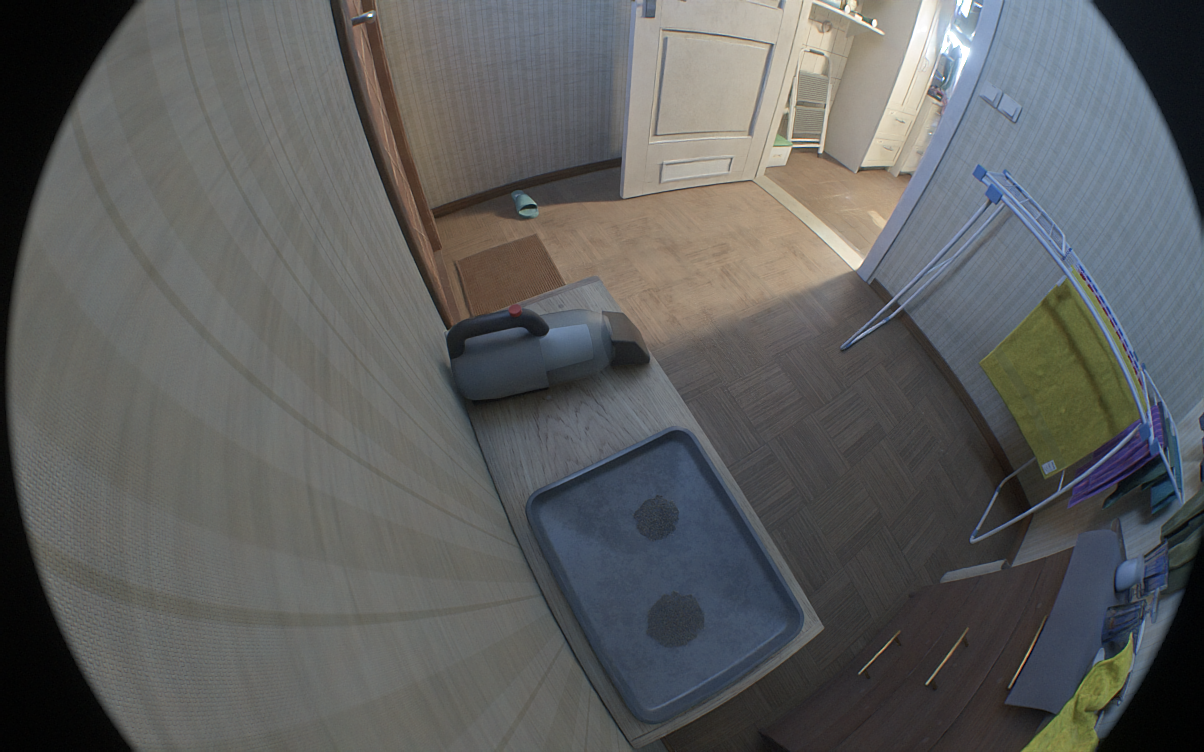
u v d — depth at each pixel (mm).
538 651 248
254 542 52
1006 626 340
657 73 1226
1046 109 369
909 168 2347
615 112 1649
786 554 949
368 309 218
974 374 1146
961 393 1227
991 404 1085
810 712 601
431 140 1337
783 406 1200
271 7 64
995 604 430
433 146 1366
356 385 158
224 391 59
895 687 474
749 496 1041
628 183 1675
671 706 334
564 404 553
